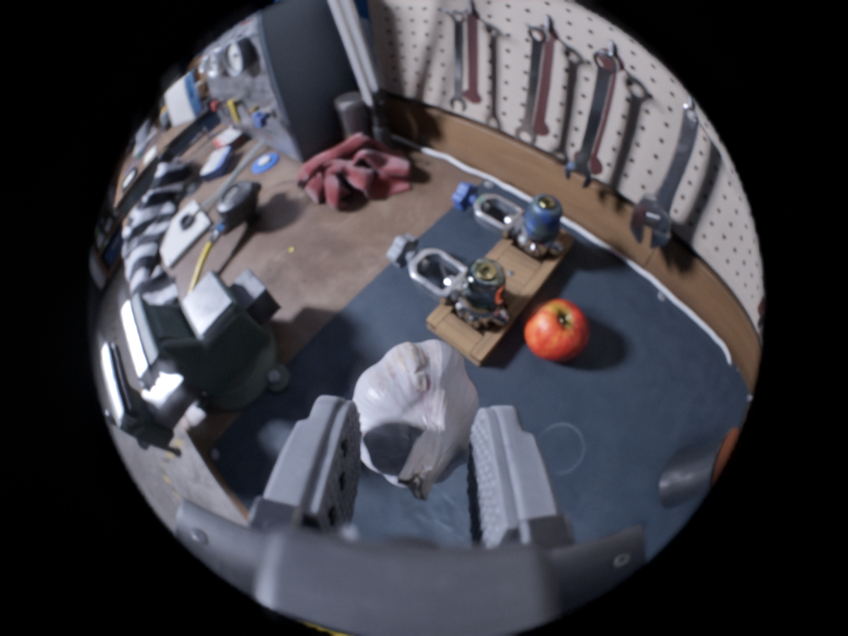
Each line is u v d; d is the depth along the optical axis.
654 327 0.368
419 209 0.482
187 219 0.514
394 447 0.112
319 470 0.069
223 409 0.355
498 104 0.383
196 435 0.338
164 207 0.548
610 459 0.300
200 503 1.020
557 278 0.411
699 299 0.347
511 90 0.350
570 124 0.333
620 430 0.314
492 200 0.432
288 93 0.429
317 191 0.482
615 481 0.286
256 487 0.306
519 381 0.353
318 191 0.483
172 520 0.914
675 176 0.238
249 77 0.419
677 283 0.368
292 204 0.510
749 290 0.241
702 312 0.353
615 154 0.317
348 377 0.367
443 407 0.114
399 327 0.392
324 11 0.335
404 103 0.498
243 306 0.326
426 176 0.516
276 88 0.407
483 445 0.089
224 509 1.023
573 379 0.349
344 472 0.081
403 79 0.449
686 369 0.335
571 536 0.051
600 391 0.339
